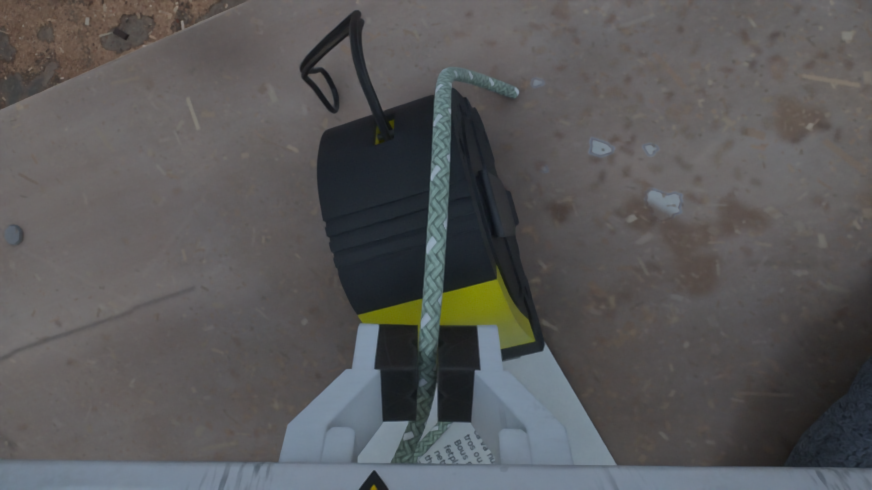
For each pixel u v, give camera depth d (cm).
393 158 17.3
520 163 24.4
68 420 29.1
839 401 19.6
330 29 26.0
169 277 27.8
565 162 24.0
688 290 23.1
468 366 14.0
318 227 26.2
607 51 23.6
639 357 23.5
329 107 24.6
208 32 27.2
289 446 12.0
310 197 26.3
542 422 12.6
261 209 26.8
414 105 18.5
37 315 29.4
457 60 24.9
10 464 10.8
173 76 27.6
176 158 27.7
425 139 17.2
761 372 22.6
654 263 23.4
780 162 22.4
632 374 23.5
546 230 24.2
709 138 22.9
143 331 28.1
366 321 18.2
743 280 22.7
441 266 14.5
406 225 16.9
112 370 28.5
